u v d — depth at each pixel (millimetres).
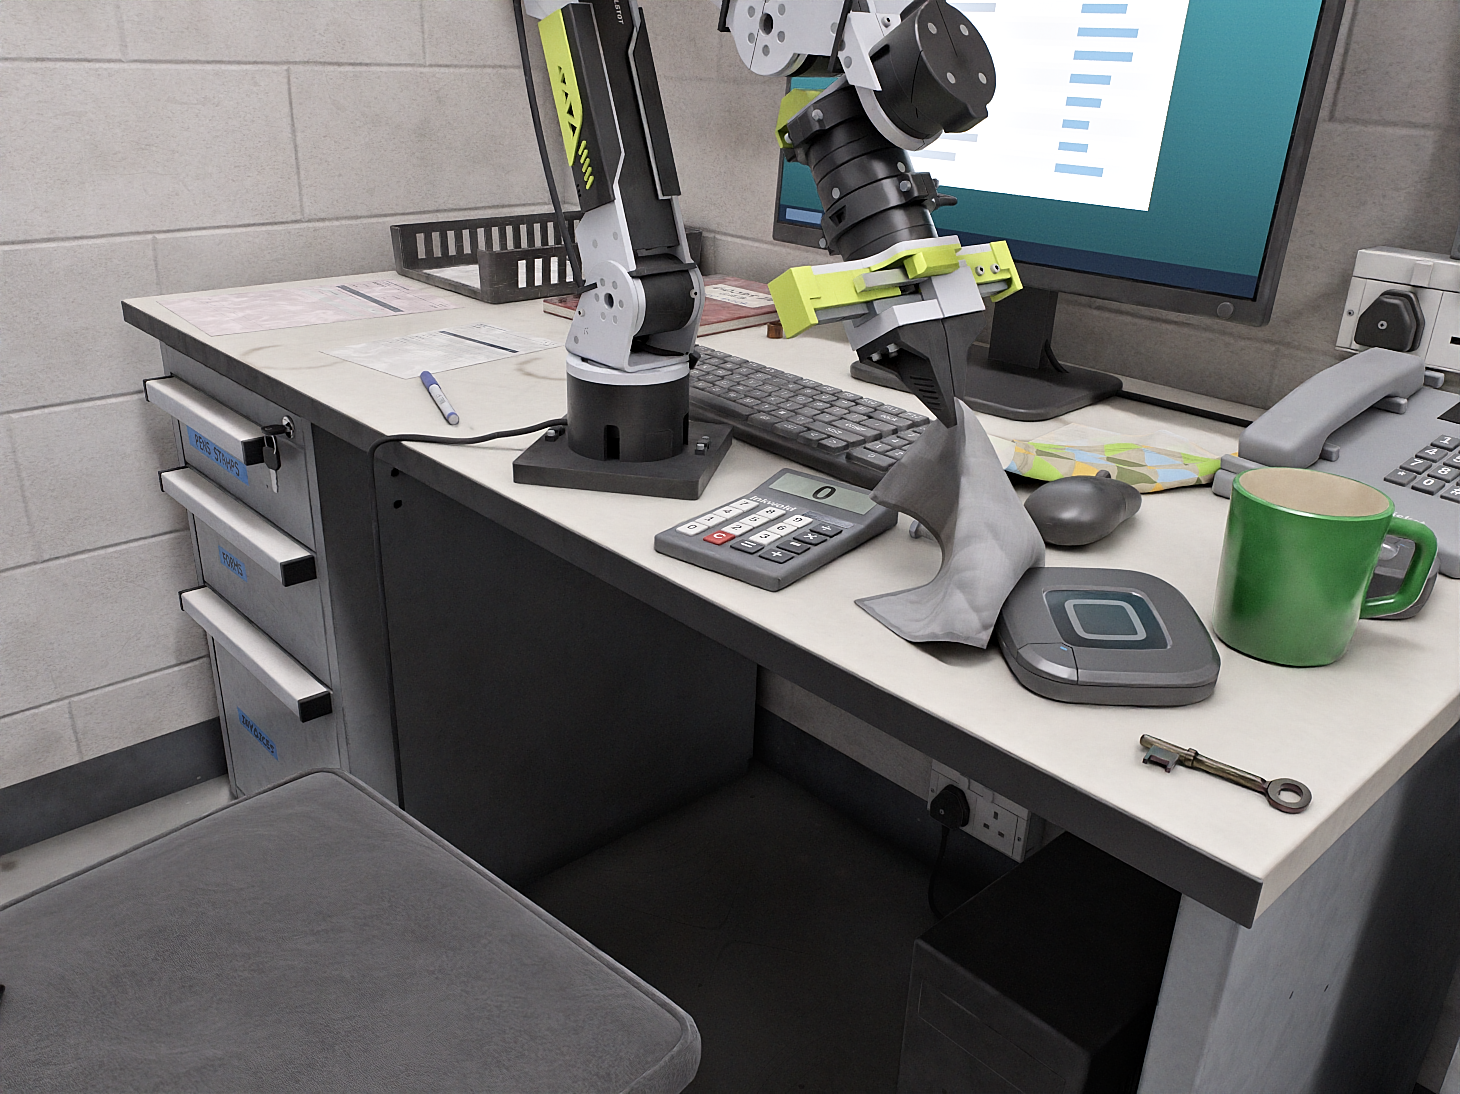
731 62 1550
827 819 1742
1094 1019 919
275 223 1593
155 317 1345
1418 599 709
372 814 959
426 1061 734
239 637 1425
